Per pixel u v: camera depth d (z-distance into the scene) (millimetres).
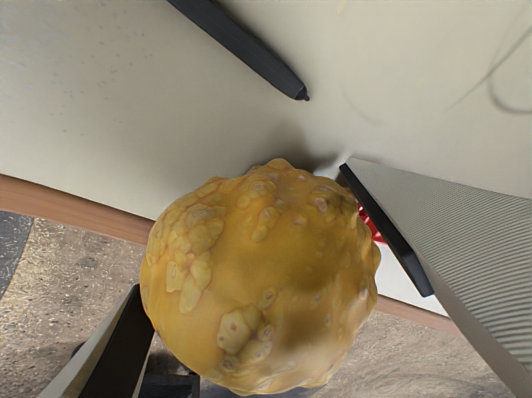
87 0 73
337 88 96
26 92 83
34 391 1782
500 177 134
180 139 98
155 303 59
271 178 67
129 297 78
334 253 62
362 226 76
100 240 1190
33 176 98
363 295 65
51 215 108
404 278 175
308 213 61
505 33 95
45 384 1769
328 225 63
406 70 96
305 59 89
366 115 104
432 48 93
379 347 2315
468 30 92
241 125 98
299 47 86
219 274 53
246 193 62
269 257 55
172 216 63
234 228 58
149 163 102
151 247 63
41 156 94
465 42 94
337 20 84
